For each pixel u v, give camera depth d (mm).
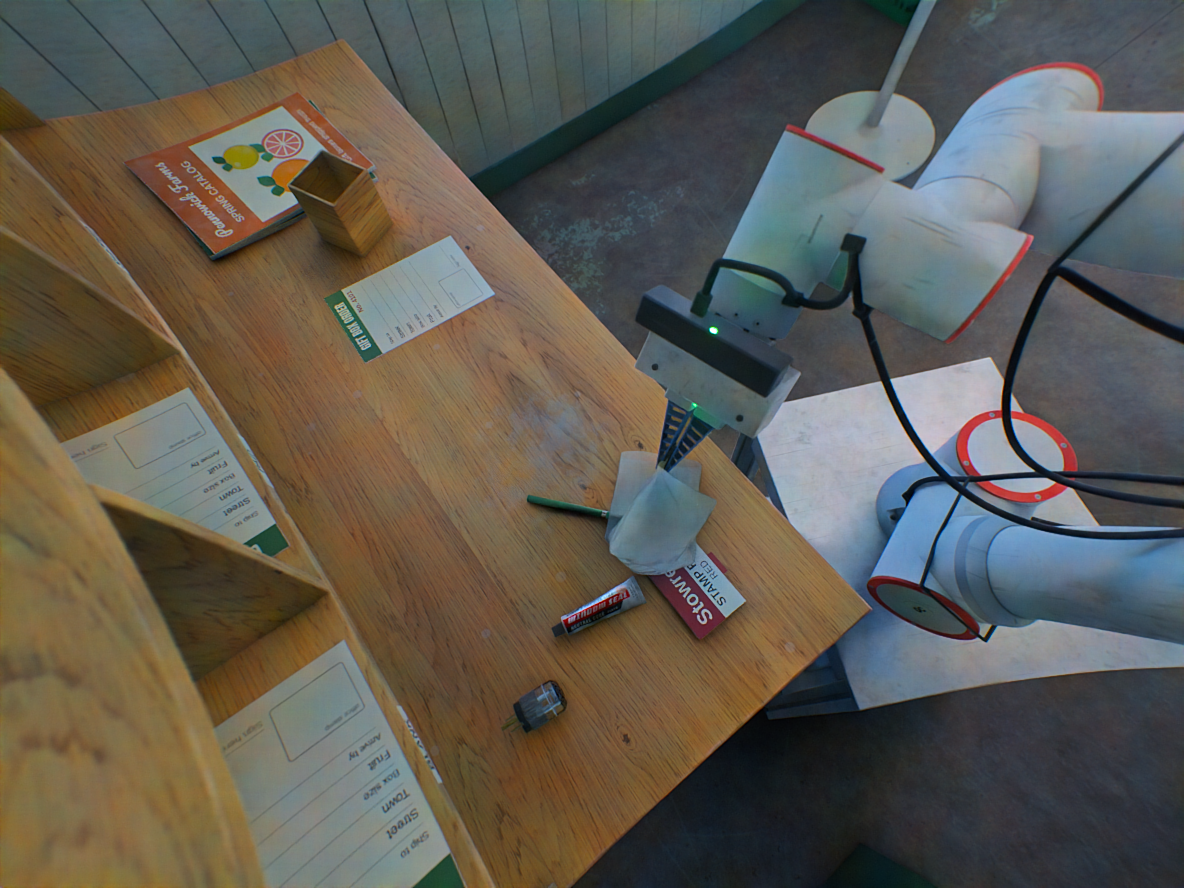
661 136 2139
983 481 711
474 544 775
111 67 1354
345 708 513
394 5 1513
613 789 660
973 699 1387
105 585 302
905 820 1301
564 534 776
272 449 839
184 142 1048
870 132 2044
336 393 872
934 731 1363
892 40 2259
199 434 622
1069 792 1326
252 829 484
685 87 2230
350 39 1503
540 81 1867
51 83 1341
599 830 646
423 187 1029
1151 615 529
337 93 1118
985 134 467
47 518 316
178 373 653
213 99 1107
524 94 1864
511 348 895
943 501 718
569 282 1900
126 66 1360
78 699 283
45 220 729
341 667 526
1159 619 527
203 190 1011
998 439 731
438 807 483
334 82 1129
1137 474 568
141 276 961
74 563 307
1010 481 710
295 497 810
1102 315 1775
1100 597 550
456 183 1030
